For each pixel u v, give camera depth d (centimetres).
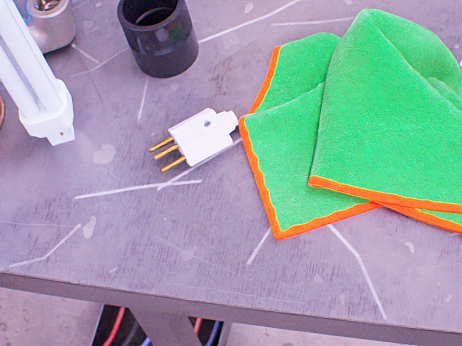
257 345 124.9
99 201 55.7
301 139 55.3
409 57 54.3
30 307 134.6
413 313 48.1
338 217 51.9
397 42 54.5
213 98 58.7
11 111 61.2
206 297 50.8
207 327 127.4
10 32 47.8
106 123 59.1
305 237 51.9
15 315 134.2
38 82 52.0
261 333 125.9
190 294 51.1
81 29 64.4
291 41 60.2
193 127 55.5
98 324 126.3
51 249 54.4
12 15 47.4
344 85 53.7
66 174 57.3
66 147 58.6
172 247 53.0
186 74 60.2
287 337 124.9
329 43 57.3
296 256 51.3
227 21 62.3
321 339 123.9
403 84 52.7
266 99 57.5
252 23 61.7
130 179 56.2
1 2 46.0
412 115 52.5
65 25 61.1
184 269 52.1
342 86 53.7
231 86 59.0
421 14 59.7
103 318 128.1
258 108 57.2
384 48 53.0
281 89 57.8
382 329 49.0
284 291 50.2
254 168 54.8
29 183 57.5
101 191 56.1
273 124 55.2
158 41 56.7
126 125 58.7
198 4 63.7
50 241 54.7
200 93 59.1
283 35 60.7
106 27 64.0
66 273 53.3
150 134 57.9
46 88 52.7
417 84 52.6
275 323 51.7
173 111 58.6
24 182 57.6
